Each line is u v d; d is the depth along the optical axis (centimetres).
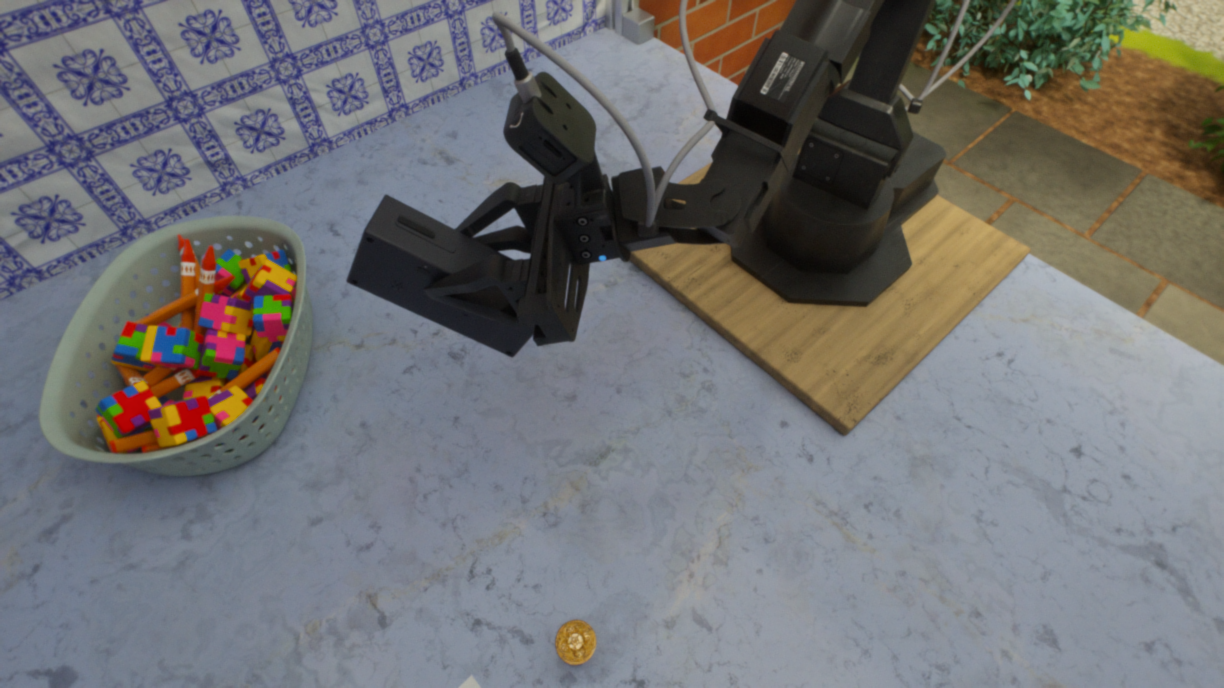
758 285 69.9
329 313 69.3
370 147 86.3
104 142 67.4
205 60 69.0
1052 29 210.8
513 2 90.6
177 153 72.9
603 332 68.0
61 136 64.5
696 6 132.1
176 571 53.0
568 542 54.7
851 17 37.1
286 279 61.0
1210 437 61.1
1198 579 53.2
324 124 82.8
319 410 62.1
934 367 65.7
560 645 44.8
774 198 69.1
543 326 38.5
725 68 153.4
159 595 51.8
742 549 54.4
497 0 88.7
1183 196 199.8
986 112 225.3
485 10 88.4
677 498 57.1
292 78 76.4
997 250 73.3
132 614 51.0
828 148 63.2
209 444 51.9
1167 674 49.0
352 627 50.5
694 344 67.2
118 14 61.6
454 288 42.0
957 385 64.4
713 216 37.6
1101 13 202.3
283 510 56.1
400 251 42.8
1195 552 54.6
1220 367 65.9
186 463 53.9
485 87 94.8
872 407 61.0
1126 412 62.7
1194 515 56.5
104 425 51.8
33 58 59.4
